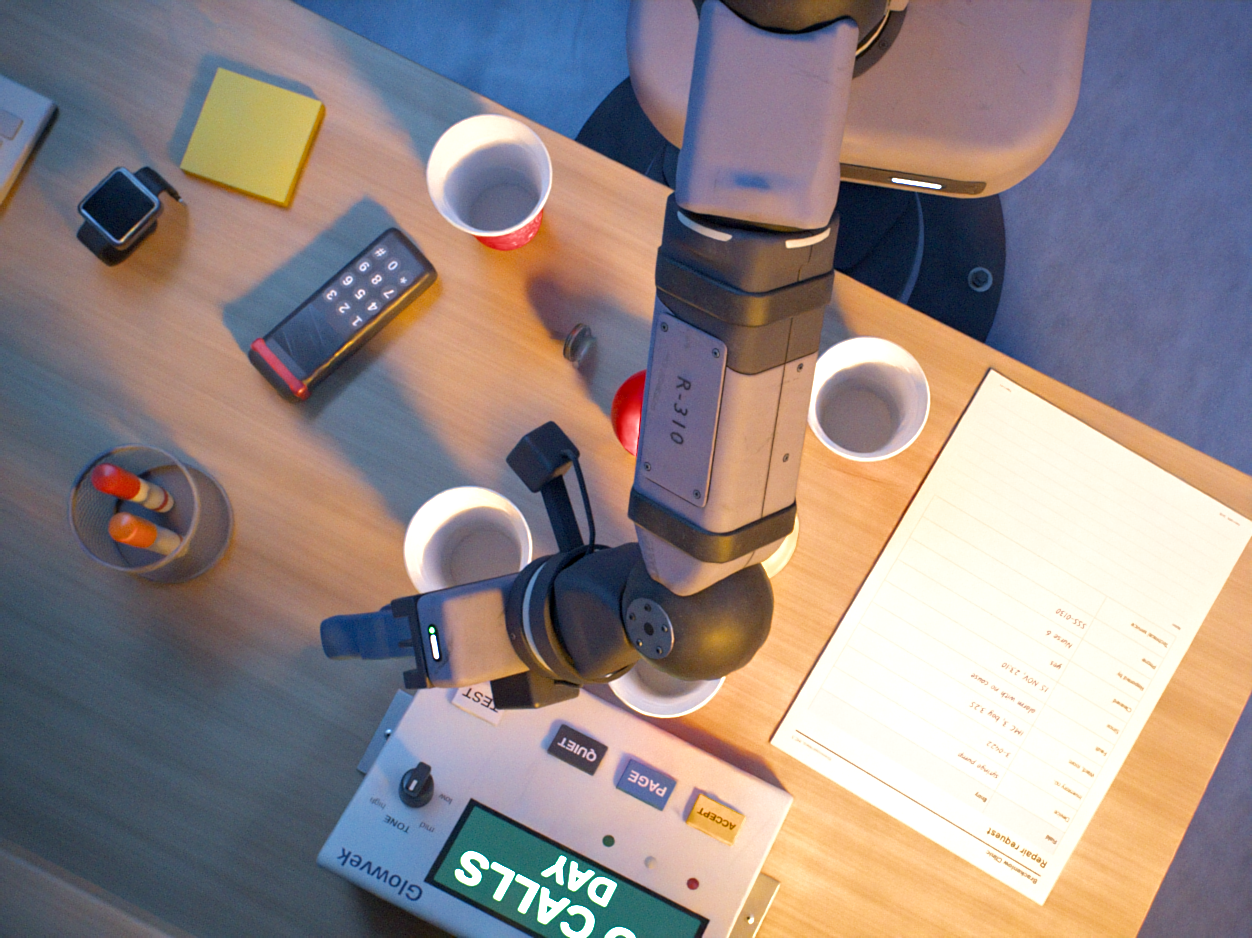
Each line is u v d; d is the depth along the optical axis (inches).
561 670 39.44
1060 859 53.53
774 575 54.39
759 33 32.54
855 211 79.67
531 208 55.46
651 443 35.81
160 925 39.84
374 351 54.92
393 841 49.96
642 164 84.17
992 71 48.72
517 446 39.37
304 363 53.75
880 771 53.71
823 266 34.45
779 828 52.25
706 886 51.03
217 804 53.33
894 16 48.77
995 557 54.49
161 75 55.75
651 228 55.51
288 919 53.00
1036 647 54.21
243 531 54.24
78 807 53.24
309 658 53.85
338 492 54.42
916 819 53.58
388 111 55.76
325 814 53.35
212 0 56.05
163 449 50.63
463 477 54.54
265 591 54.05
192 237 55.20
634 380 52.92
